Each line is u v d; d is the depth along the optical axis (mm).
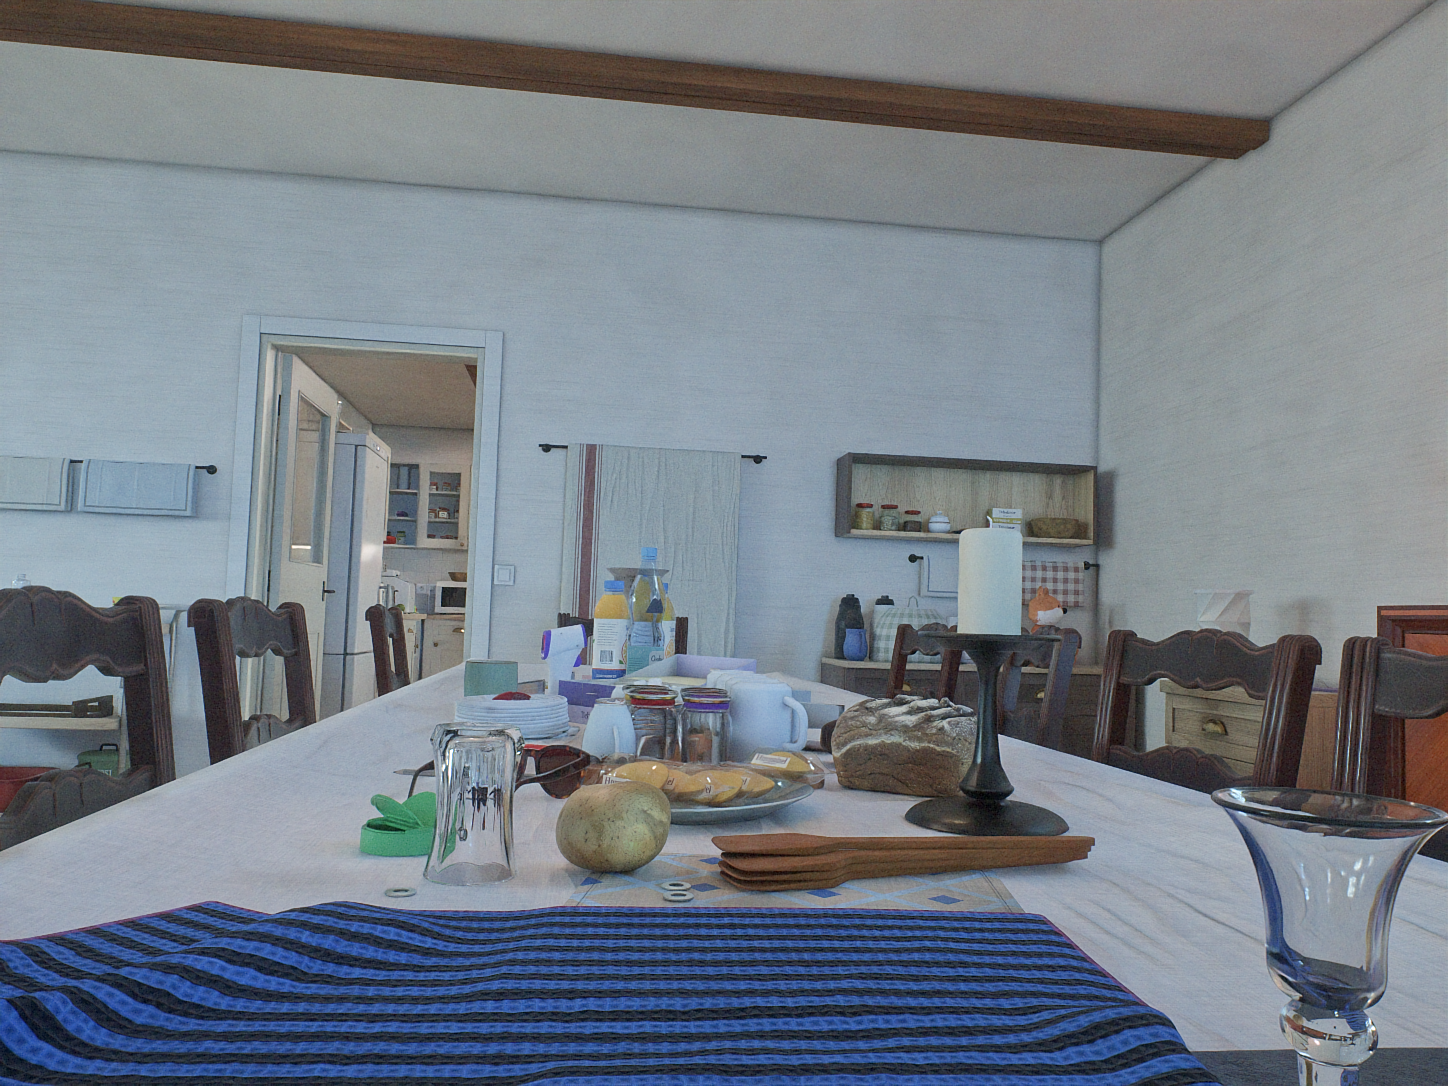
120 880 663
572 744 1539
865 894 727
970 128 3694
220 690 1426
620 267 4592
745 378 4638
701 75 3427
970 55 3332
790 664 4594
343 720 1536
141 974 482
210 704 1424
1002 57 3337
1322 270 3390
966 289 4796
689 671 2061
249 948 529
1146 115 3628
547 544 4484
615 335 4573
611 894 705
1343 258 3297
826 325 4700
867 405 4704
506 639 4440
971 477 4731
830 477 4664
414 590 8361
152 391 4309
